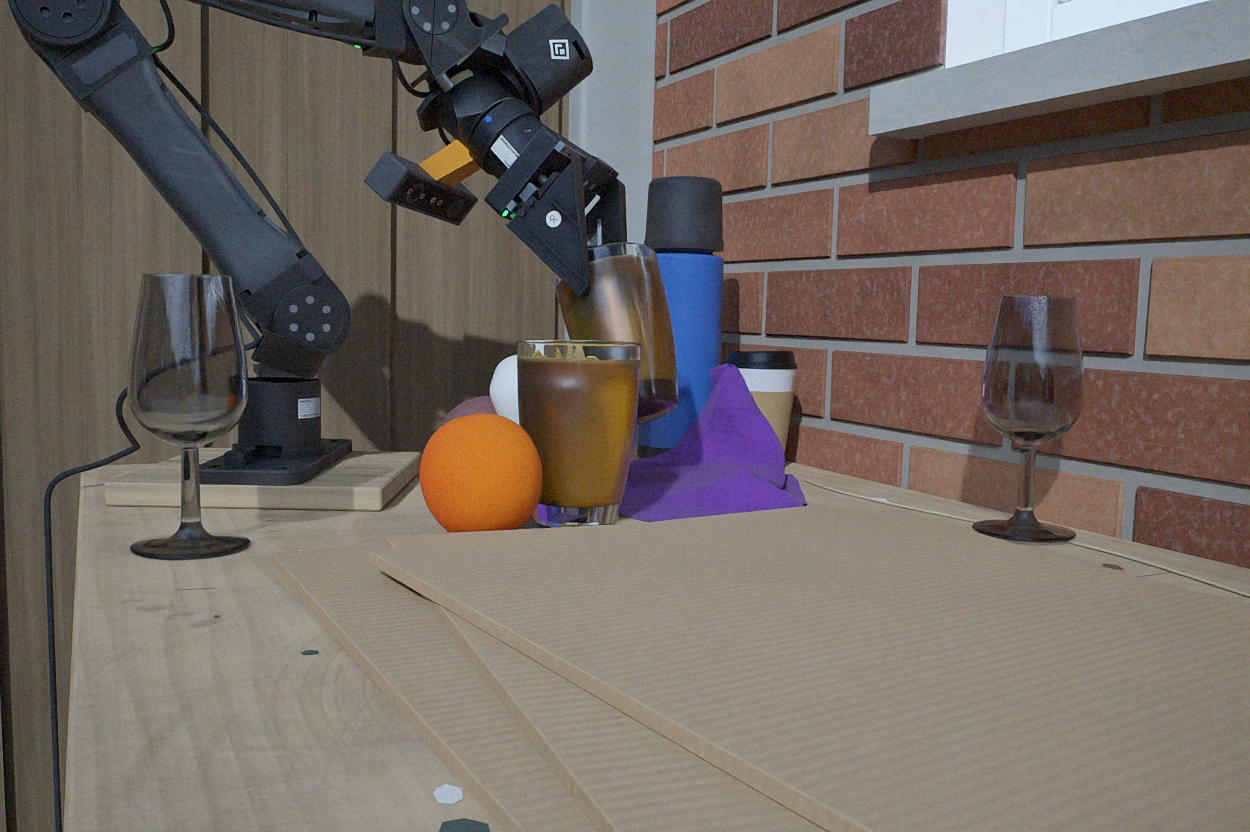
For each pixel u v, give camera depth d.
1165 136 0.696
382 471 0.816
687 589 0.475
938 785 0.281
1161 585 0.501
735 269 1.167
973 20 0.885
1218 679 0.369
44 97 1.066
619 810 0.278
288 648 0.446
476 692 0.381
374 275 1.216
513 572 0.498
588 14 1.269
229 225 0.778
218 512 0.730
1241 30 0.602
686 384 1.000
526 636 0.401
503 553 0.536
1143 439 0.713
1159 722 0.328
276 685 0.402
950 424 0.873
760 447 0.924
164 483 0.739
